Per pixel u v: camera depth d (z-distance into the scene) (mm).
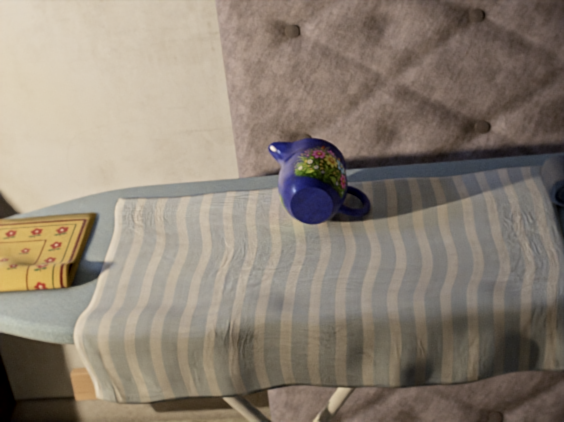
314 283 1623
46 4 2229
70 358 2685
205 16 2223
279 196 1728
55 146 2392
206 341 1573
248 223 1771
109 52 2274
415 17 2018
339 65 2064
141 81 2303
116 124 2357
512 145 2102
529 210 1712
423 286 1587
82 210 1861
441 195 1774
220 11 2056
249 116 2110
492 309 1536
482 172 1814
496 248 1643
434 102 2080
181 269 1689
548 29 2009
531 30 2011
